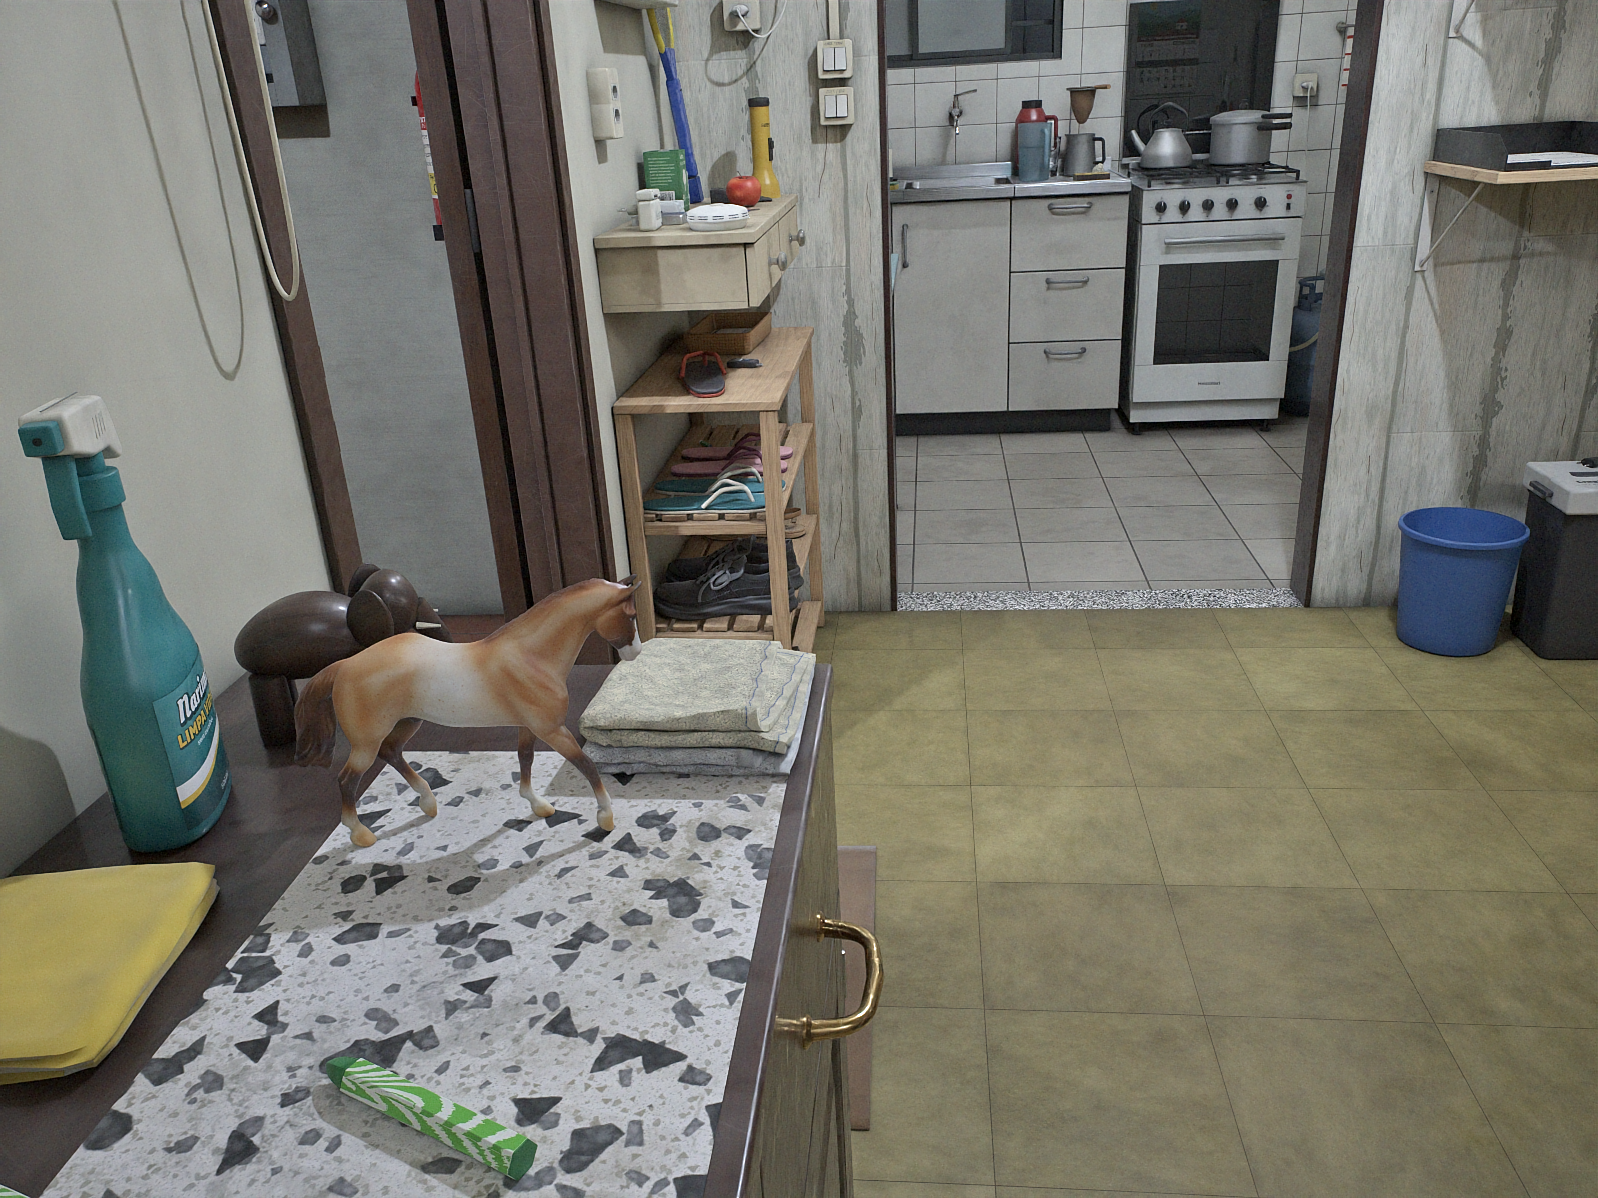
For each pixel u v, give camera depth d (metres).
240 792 0.820
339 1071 0.558
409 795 0.803
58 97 0.805
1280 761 2.326
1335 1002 1.729
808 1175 0.762
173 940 0.654
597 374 2.065
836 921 0.830
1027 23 4.548
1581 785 2.207
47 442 0.651
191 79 0.947
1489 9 2.469
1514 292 2.665
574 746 0.725
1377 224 2.636
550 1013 0.605
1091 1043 1.676
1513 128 2.536
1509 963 1.788
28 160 0.778
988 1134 1.541
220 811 0.786
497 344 1.928
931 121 4.607
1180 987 1.769
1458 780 2.239
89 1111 0.564
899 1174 1.492
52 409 0.675
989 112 4.577
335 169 2.787
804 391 2.785
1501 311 2.681
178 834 0.752
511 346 1.927
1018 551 3.419
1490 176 2.282
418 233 2.825
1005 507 3.775
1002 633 2.919
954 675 2.726
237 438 0.999
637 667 0.866
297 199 2.821
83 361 0.823
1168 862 2.047
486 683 0.706
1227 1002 1.737
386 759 0.751
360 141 2.759
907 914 1.951
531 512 2.031
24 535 0.768
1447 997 1.729
